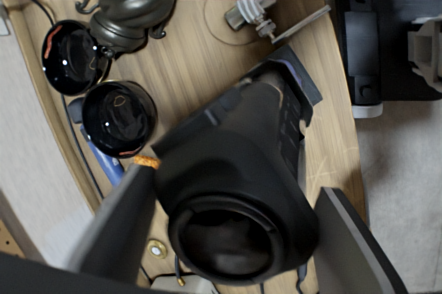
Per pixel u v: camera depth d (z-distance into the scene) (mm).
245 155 78
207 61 409
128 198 76
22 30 440
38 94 472
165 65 426
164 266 615
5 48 415
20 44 438
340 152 416
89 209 557
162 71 431
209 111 84
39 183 457
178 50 411
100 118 463
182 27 396
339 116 395
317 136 415
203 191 76
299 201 87
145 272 638
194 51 407
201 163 79
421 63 699
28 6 434
